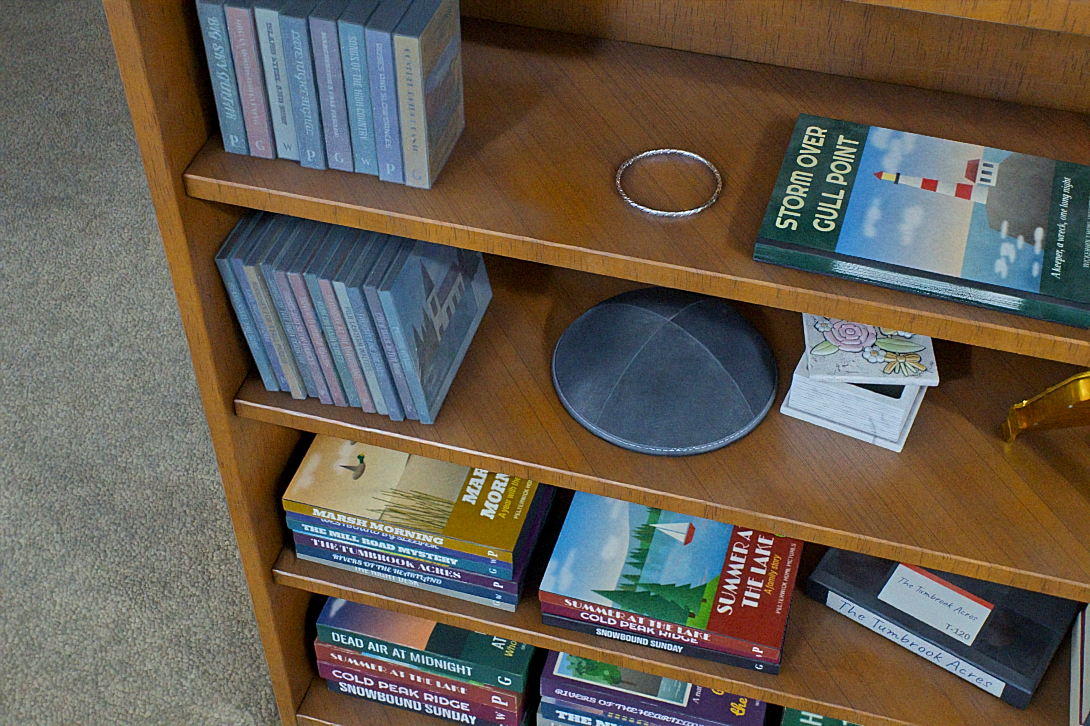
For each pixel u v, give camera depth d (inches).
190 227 36.43
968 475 39.13
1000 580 37.31
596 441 39.97
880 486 38.85
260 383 41.52
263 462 44.34
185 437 66.87
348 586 46.31
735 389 39.91
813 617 45.51
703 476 39.09
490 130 36.67
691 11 38.39
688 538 45.62
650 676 48.35
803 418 40.45
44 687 57.30
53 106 85.16
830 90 37.94
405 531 43.95
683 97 37.71
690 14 38.46
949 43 36.95
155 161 34.62
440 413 40.71
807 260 32.63
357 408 40.84
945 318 31.87
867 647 44.73
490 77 38.33
